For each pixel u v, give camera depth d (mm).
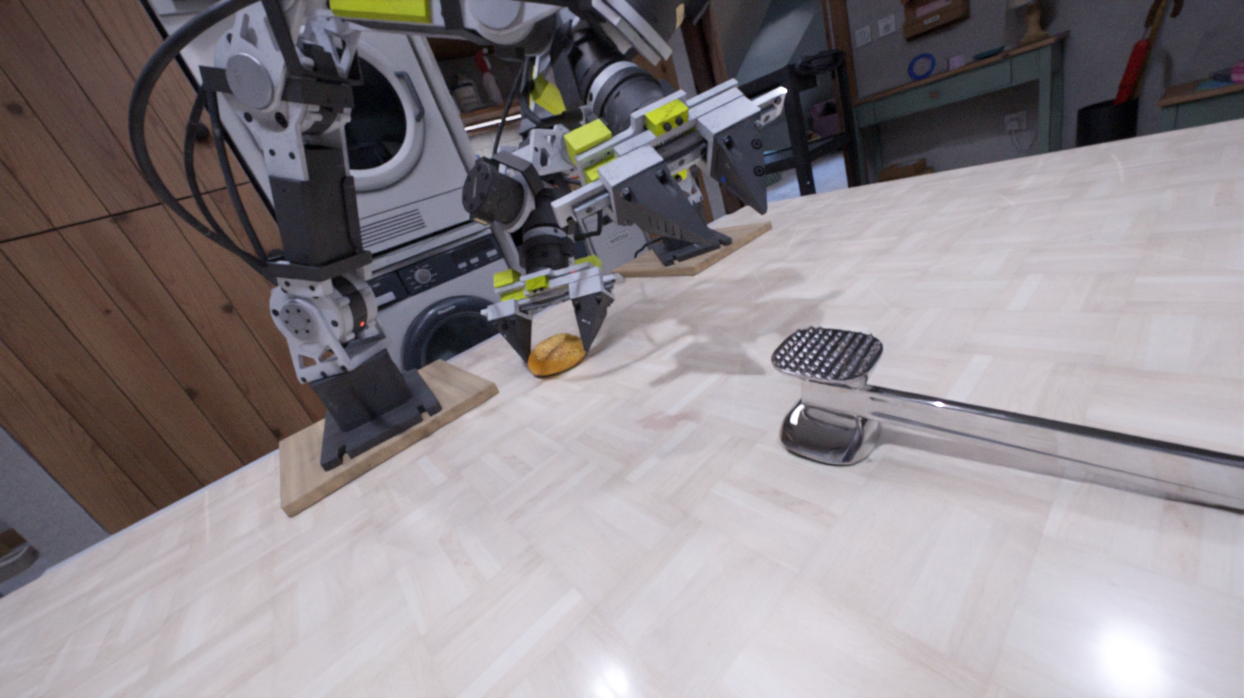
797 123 2052
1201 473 180
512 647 231
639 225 328
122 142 1090
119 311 1113
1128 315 308
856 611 193
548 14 344
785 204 1043
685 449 333
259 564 379
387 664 246
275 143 419
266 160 427
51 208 1034
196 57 1205
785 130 7009
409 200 1553
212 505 527
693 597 223
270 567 370
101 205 1079
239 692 262
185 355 1192
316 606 308
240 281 1246
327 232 466
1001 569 189
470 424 498
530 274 560
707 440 334
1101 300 333
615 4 337
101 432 1113
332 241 479
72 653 351
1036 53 1974
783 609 204
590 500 315
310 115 410
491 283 1762
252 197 1245
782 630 196
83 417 1093
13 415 1028
